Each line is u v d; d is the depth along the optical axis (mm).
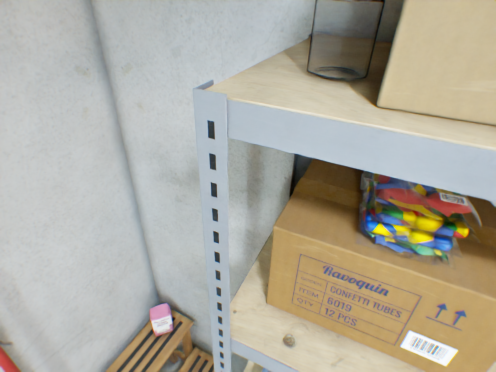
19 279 862
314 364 493
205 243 414
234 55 743
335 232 464
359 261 434
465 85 244
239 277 1191
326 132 265
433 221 389
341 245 442
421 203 386
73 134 896
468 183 236
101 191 1050
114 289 1246
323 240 449
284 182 871
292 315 564
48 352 1025
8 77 711
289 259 493
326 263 463
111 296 1240
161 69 855
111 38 875
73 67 844
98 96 941
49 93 803
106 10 834
